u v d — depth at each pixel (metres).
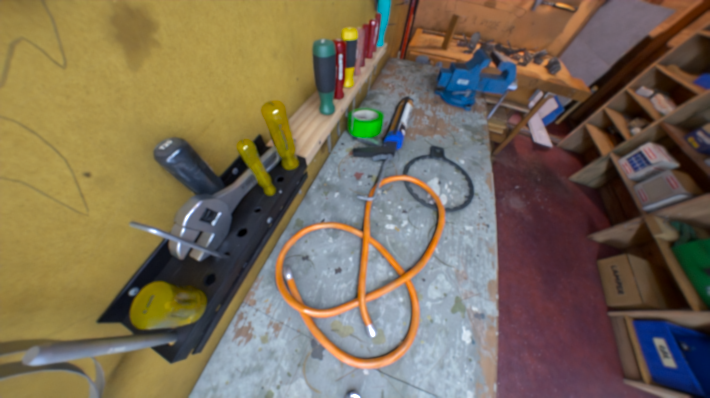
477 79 0.635
